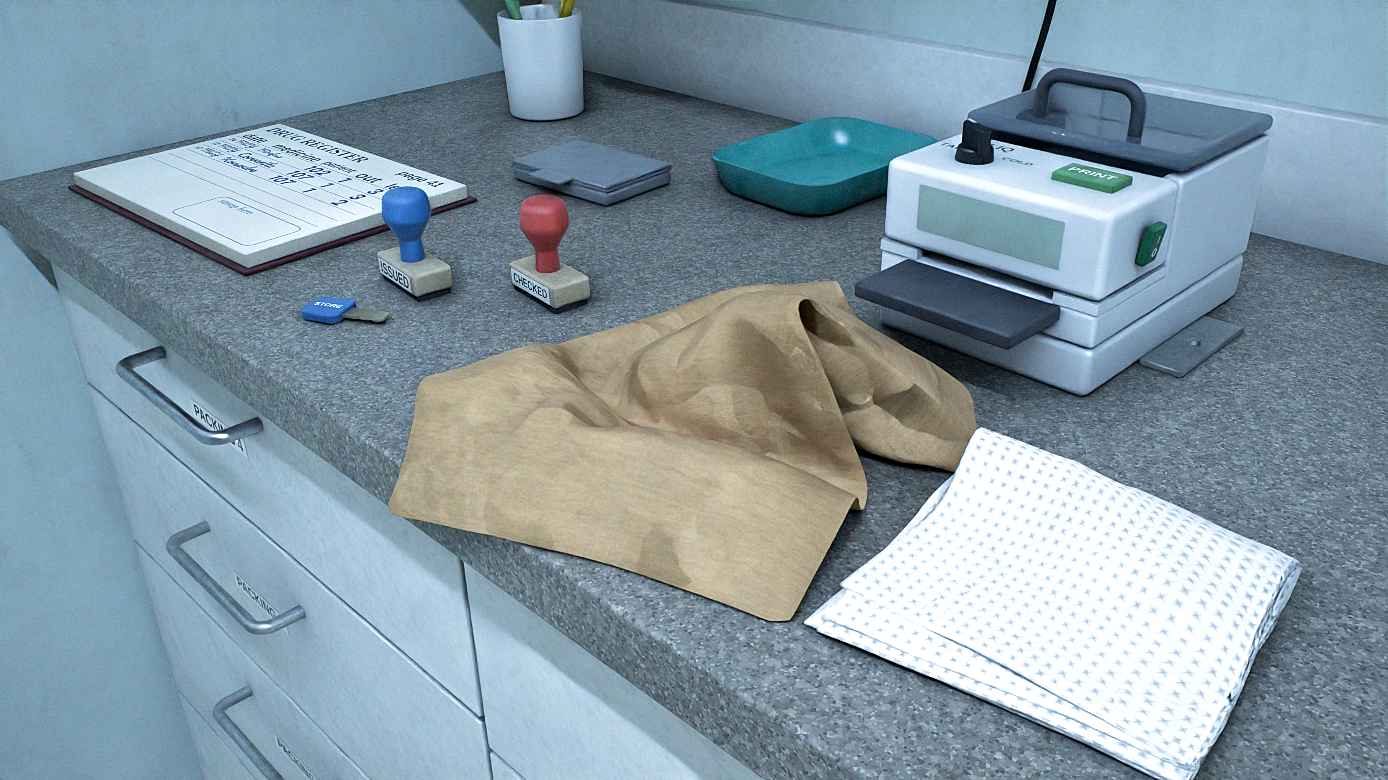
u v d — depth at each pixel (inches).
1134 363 26.53
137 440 41.52
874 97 41.40
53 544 45.96
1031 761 16.20
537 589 21.02
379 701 32.71
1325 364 26.32
